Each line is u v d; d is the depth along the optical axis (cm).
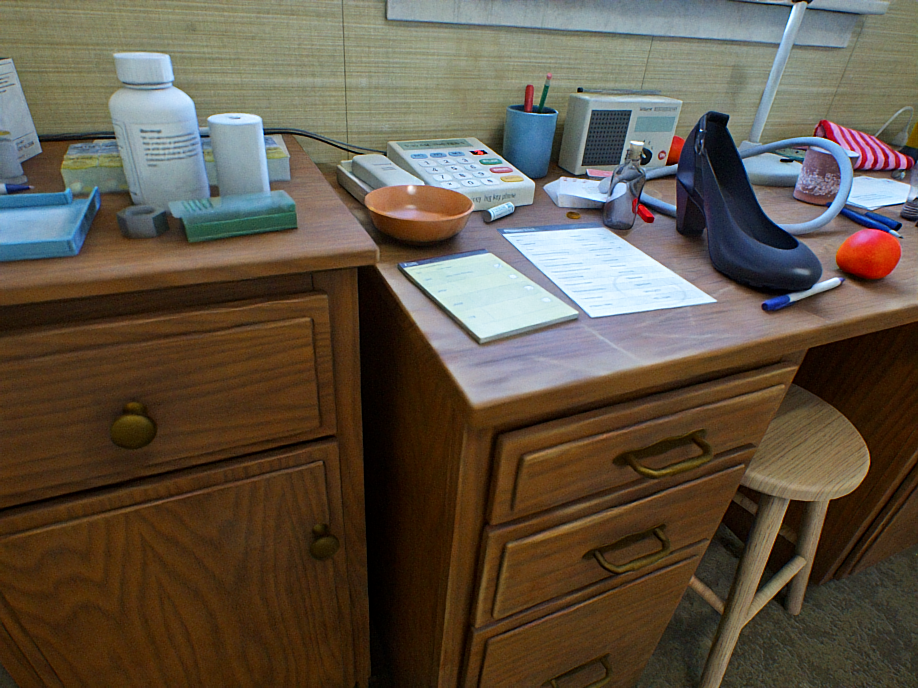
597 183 78.0
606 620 64.5
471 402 36.6
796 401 88.6
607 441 44.2
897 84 120.4
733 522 120.2
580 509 49.4
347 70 75.0
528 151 81.0
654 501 53.1
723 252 56.1
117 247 39.4
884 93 120.2
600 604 61.3
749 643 99.5
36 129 64.8
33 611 47.9
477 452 41.6
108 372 39.2
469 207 59.1
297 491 52.9
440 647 56.4
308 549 58.0
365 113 78.9
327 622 66.5
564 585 55.1
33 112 63.9
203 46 67.1
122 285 36.6
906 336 82.9
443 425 43.7
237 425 46.1
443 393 42.4
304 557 58.5
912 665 97.8
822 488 72.3
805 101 112.0
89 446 41.7
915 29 113.7
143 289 37.4
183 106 42.2
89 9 61.0
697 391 47.1
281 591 59.9
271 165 59.8
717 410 48.6
